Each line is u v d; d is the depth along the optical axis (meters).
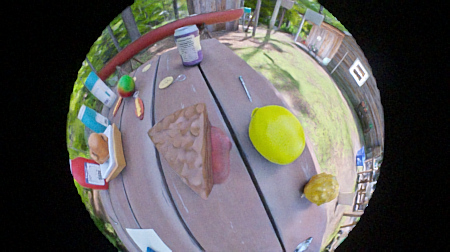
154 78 0.223
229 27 2.284
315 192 0.088
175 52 0.281
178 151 0.084
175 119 0.096
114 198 0.092
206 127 0.113
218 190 0.131
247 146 0.155
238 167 0.144
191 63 0.214
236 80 0.206
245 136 0.161
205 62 0.236
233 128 0.166
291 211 0.112
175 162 0.080
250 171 0.155
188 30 0.123
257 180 0.137
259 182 0.135
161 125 0.093
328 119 1.063
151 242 0.068
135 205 0.104
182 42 0.147
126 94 0.167
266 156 0.113
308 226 0.088
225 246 0.090
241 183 0.135
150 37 0.723
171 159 0.080
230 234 0.102
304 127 0.991
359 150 0.714
